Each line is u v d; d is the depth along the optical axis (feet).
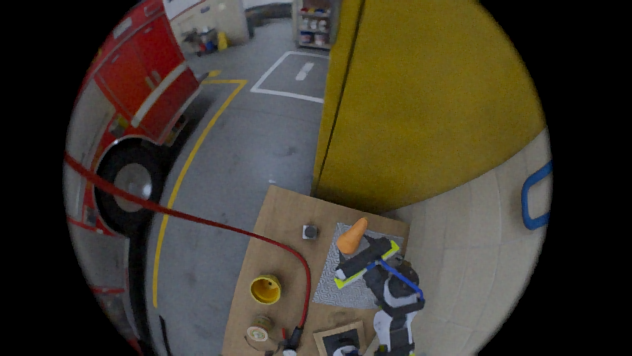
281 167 5.274
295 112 6.242
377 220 1.815
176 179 4.981
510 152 0.340
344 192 2.296
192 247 4.065
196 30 7.820
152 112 3.128
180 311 2.858
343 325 1.261
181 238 4.132
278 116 6.143
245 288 1.453
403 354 0.301
